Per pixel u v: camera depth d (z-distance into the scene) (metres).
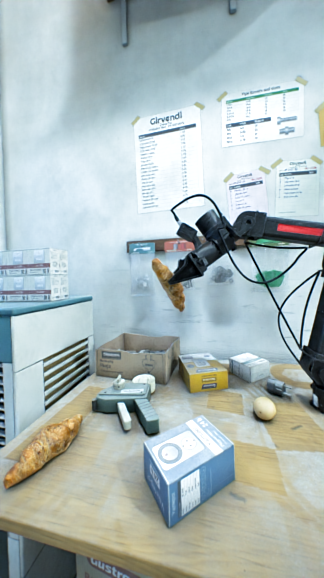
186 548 0.256
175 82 0.869
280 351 0.795
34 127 1.035
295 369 0.720
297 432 0.437
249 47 0.801
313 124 0.756
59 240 1.013
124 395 0.526
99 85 0.950
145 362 0.664
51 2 1.000
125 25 0.902
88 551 0.266
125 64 0.919
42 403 0.617
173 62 0.870
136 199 0.918
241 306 0.824
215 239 0.522
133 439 0.432
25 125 1.047
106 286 0.959
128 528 0.279
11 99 1.064
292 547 0.254
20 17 1.043
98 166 0.958
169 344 0.843
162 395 0.588
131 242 0.908
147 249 0.844
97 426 0.473
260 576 0.231
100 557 0.262
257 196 0.803
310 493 0.315
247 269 0.817
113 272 0.950
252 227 0.502
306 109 0.761
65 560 0.691
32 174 1.043
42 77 1.019
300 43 0.761
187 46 0.855
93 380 0.688
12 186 1.073
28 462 0.351
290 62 0.770
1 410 0.595
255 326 0.814
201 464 0.305
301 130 0.764
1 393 0.596
